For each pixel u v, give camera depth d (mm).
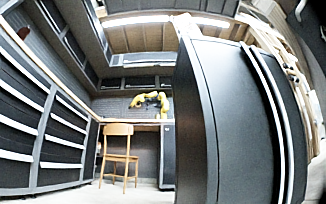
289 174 102
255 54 277
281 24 176
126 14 1763
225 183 183
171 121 1553
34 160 626
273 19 192
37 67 670
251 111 230
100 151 2156
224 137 225
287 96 205
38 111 704
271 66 268
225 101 257
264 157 174
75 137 1146
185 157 376
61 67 1574
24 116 585
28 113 618
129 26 2138
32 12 809
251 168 177
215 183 189
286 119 160
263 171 161
